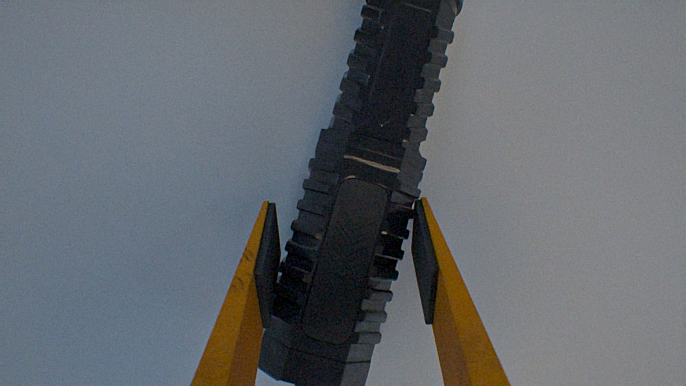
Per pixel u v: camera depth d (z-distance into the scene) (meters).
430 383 0.168
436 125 0.172
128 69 0.165
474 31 0.174
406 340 0.168
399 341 0.168
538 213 0.173
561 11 0.177
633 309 0.174
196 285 0.163
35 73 0.162
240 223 0.165
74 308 0.160
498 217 0.172
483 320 0.170
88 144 0.163
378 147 0.136
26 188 0.161
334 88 0.170
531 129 0.174
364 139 0.136
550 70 0.176
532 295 0.172
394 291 0.168
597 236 0.174
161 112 0.165
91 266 0.161
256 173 0.166
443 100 0.172
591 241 0.174
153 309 0.162
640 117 0.177
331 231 0.134
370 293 0.135
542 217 0.173
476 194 0.172
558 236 0.173
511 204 0.173
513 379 0.170
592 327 0.173
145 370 0.161
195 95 0.166
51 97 0.162
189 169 0.165
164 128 0.165
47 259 0.160
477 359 0.097
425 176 0.171
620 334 0.174
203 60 0.167
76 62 0.164
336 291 0.134
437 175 0.171
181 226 0.164
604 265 0.174
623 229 0.175
